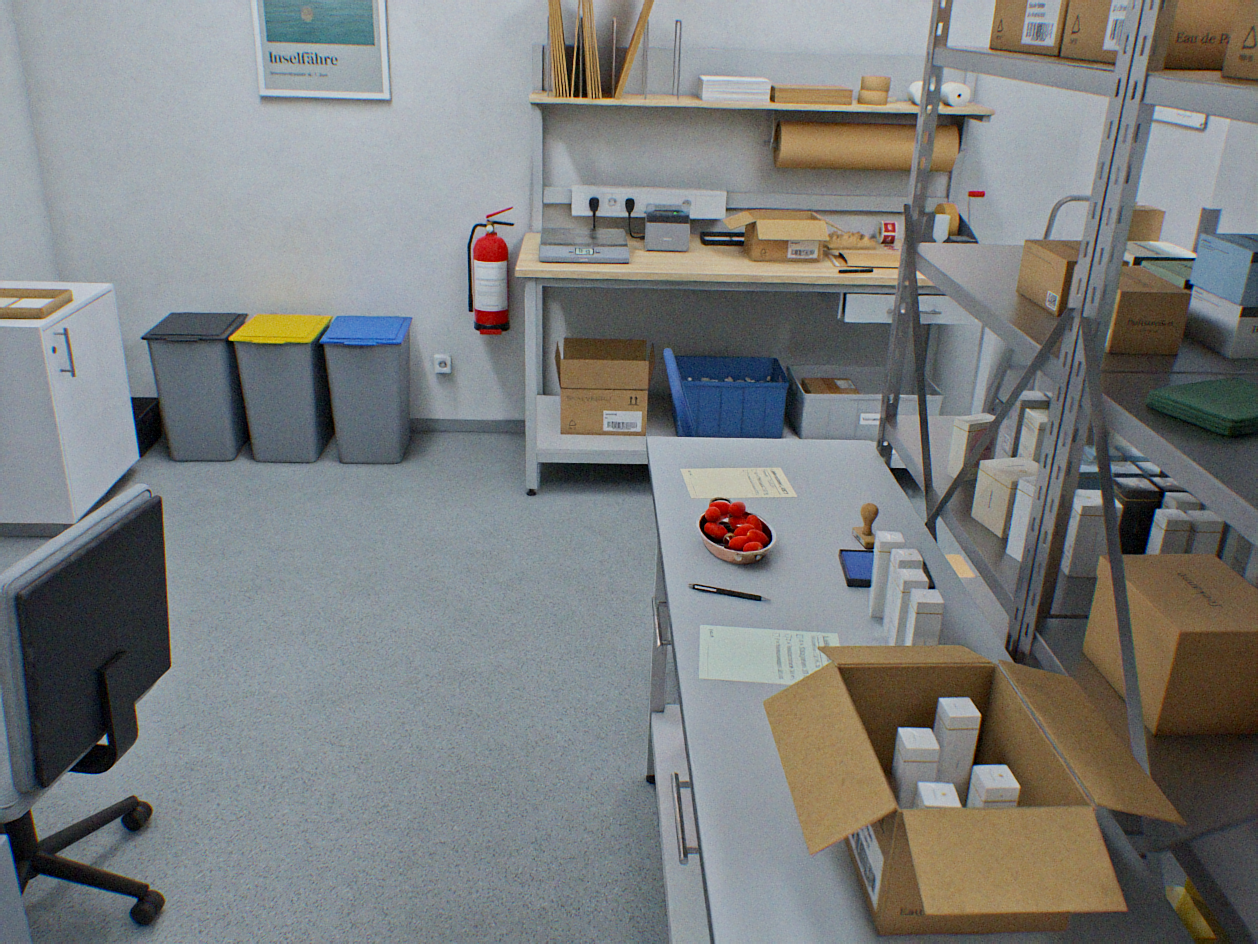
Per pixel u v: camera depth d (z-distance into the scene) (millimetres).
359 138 4449
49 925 2289
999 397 4963
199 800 2649
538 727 2951
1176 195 4170
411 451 4712
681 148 4503
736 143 4502
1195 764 1334
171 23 4266
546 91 4361
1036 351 1623
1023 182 4599
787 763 1225
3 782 1997
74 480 3842
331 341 4330
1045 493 1576
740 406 4356
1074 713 1265
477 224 4493
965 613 1771
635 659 3270
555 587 3657
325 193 4528
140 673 2189
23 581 1825
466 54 4340
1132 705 1309
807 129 4269
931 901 1027
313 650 3265
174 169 4474
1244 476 1171
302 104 4393
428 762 2803
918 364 2158
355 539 3936
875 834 1157
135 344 4747
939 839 1068
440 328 4761
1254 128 3851
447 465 4583
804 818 1144
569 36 4326
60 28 4262
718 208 4485
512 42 4328
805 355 4859
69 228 4551
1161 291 1554
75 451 3847
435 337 4775
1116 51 1514
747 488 2203
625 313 4760
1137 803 1121
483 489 4370
